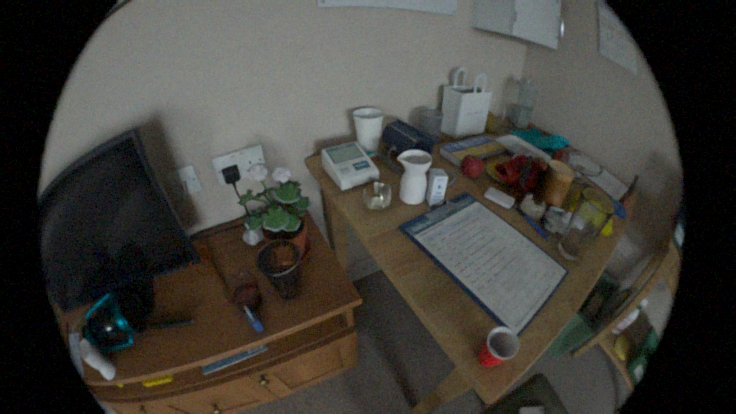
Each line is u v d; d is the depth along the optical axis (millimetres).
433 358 1001
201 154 625
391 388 911
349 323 701
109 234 395
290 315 545
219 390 579
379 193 634
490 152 782
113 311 387
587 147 875
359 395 891
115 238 409
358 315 1175
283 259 510
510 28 633
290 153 766
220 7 427
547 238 506
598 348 881
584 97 797
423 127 890
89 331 360
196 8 397
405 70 774
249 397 713
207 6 408
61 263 321
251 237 675
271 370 629
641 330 665
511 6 583
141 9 307
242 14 465
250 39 515
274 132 701
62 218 293
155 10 337
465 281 439
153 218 445
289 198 528
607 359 812
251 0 452
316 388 910
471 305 406
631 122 619
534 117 1084
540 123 1066
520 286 422
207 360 449
